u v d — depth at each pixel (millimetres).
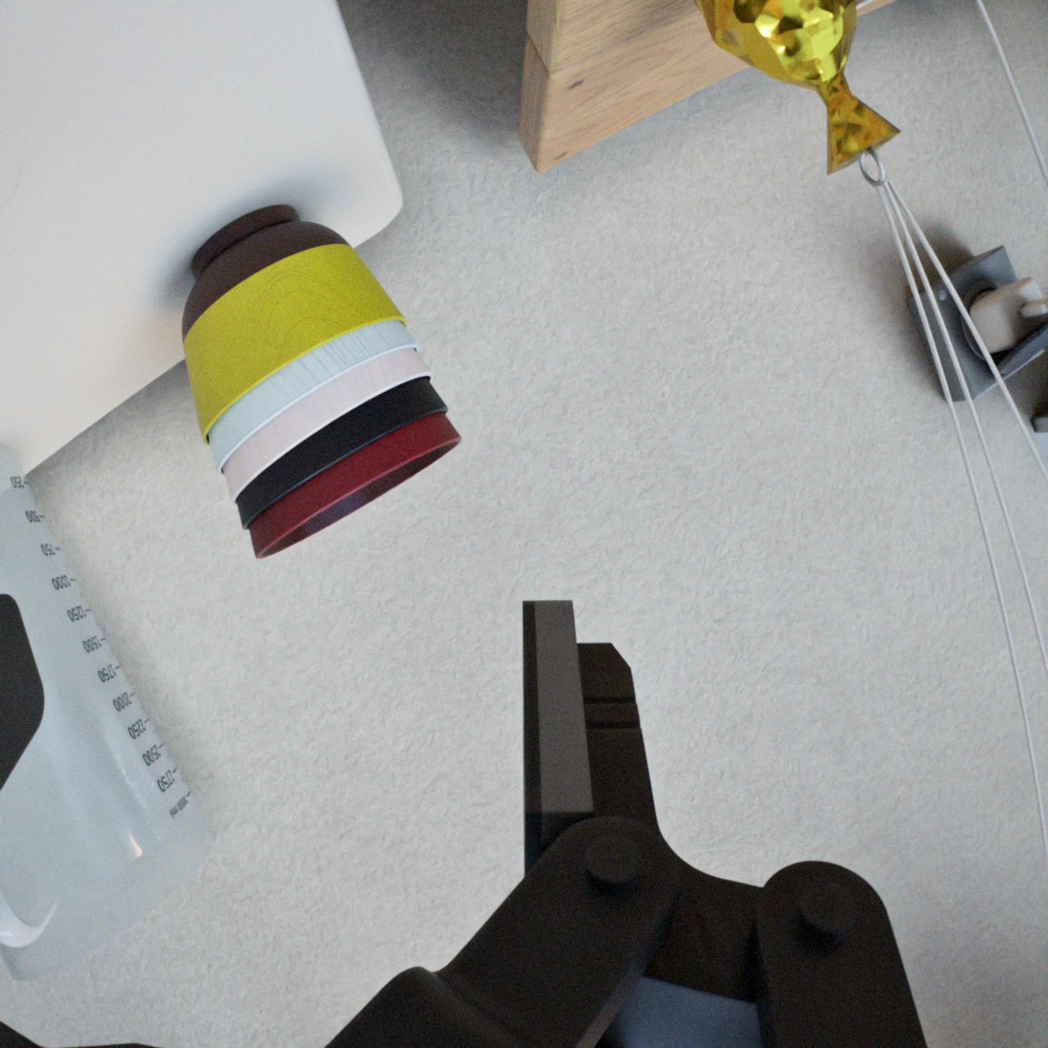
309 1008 548
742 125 519
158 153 269
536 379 527
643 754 86
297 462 339
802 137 519
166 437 527
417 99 517
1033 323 446
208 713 537
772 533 533
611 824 72
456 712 537
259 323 338
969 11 514
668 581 534
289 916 545
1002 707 540
